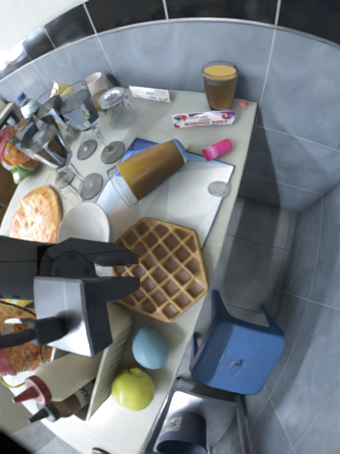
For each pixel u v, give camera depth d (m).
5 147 0.295
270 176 0.776
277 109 0.449
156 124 0.438
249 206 1.086
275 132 0.532
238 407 0.448
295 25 0.228
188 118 0.390
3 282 0.077
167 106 0.466
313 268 0.626
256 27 0.265
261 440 0.189
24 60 0.436
